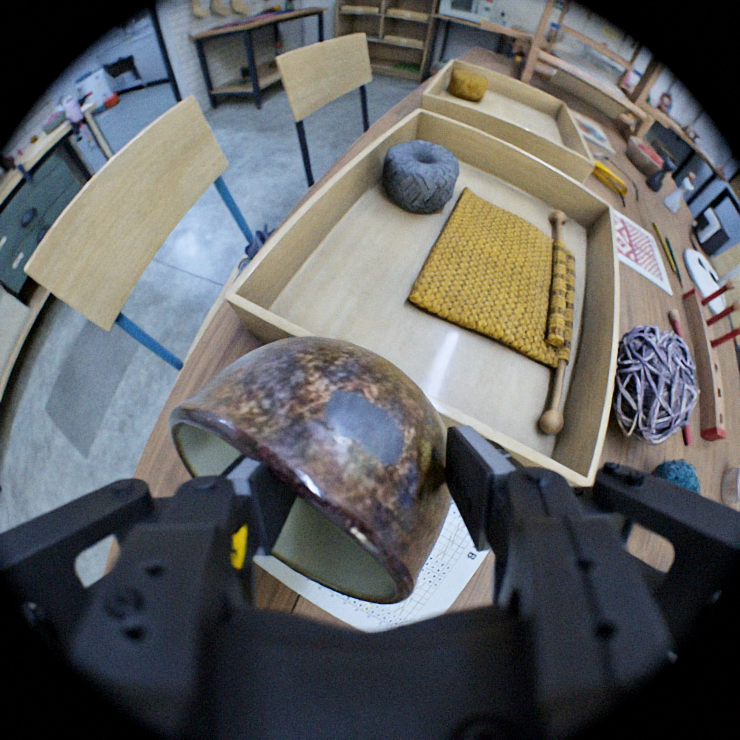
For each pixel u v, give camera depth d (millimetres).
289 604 186
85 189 223
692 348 296
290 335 192
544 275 276
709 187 1280
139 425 908
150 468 211
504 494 54
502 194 332
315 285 267
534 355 247
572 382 249
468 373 248
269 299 248
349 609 187
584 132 479
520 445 173
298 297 262
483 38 1446
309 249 268
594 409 197
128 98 2066
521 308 256
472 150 325
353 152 351
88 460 837
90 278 281
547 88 627
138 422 911
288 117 1582
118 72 1914
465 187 309
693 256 349
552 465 169
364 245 285
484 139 301
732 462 237
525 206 329
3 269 559
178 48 990
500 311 252
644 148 439
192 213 1239
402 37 1552
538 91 433
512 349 258
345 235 288
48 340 977
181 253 1155
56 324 1007
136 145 263
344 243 285
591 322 253
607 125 591
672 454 240
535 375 251
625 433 225
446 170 259
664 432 185
